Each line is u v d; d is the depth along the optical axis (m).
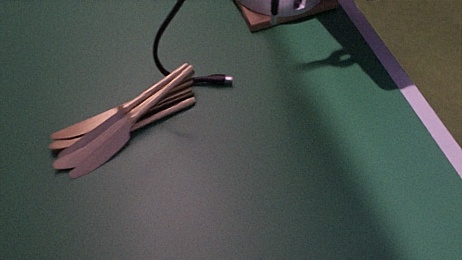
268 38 0.786
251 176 0.623
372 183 0.617
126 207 0.594
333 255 0.557
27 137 0.660
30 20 0.811
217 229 0.577
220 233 0.573
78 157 0.629
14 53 0.761
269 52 0.766
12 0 0.843
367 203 0.599
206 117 0.683
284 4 0.779
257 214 0.589
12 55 0.758
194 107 0.694
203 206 0.596
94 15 0.819
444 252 0.560
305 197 0.604
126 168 0.629
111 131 0.648
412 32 2.214
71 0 0.844
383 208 0.595
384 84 0.724
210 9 0.831
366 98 0.707
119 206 0.595
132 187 0.612
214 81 0.713
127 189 0.610
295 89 0.717
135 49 0.768
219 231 0.575
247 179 0.620
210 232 0.574
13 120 0.678
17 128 0.669
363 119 0.682
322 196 0.605
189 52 0.765
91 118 0.661
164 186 0.613
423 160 0.640
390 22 2.257
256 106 0.696
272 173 0.626
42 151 0.645
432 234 0.574
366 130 0.670
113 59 0.754
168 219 0.584
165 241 0.567
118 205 0.596
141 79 0.728
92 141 0.638
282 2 0.777
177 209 0.593
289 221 0.584
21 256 0.554
